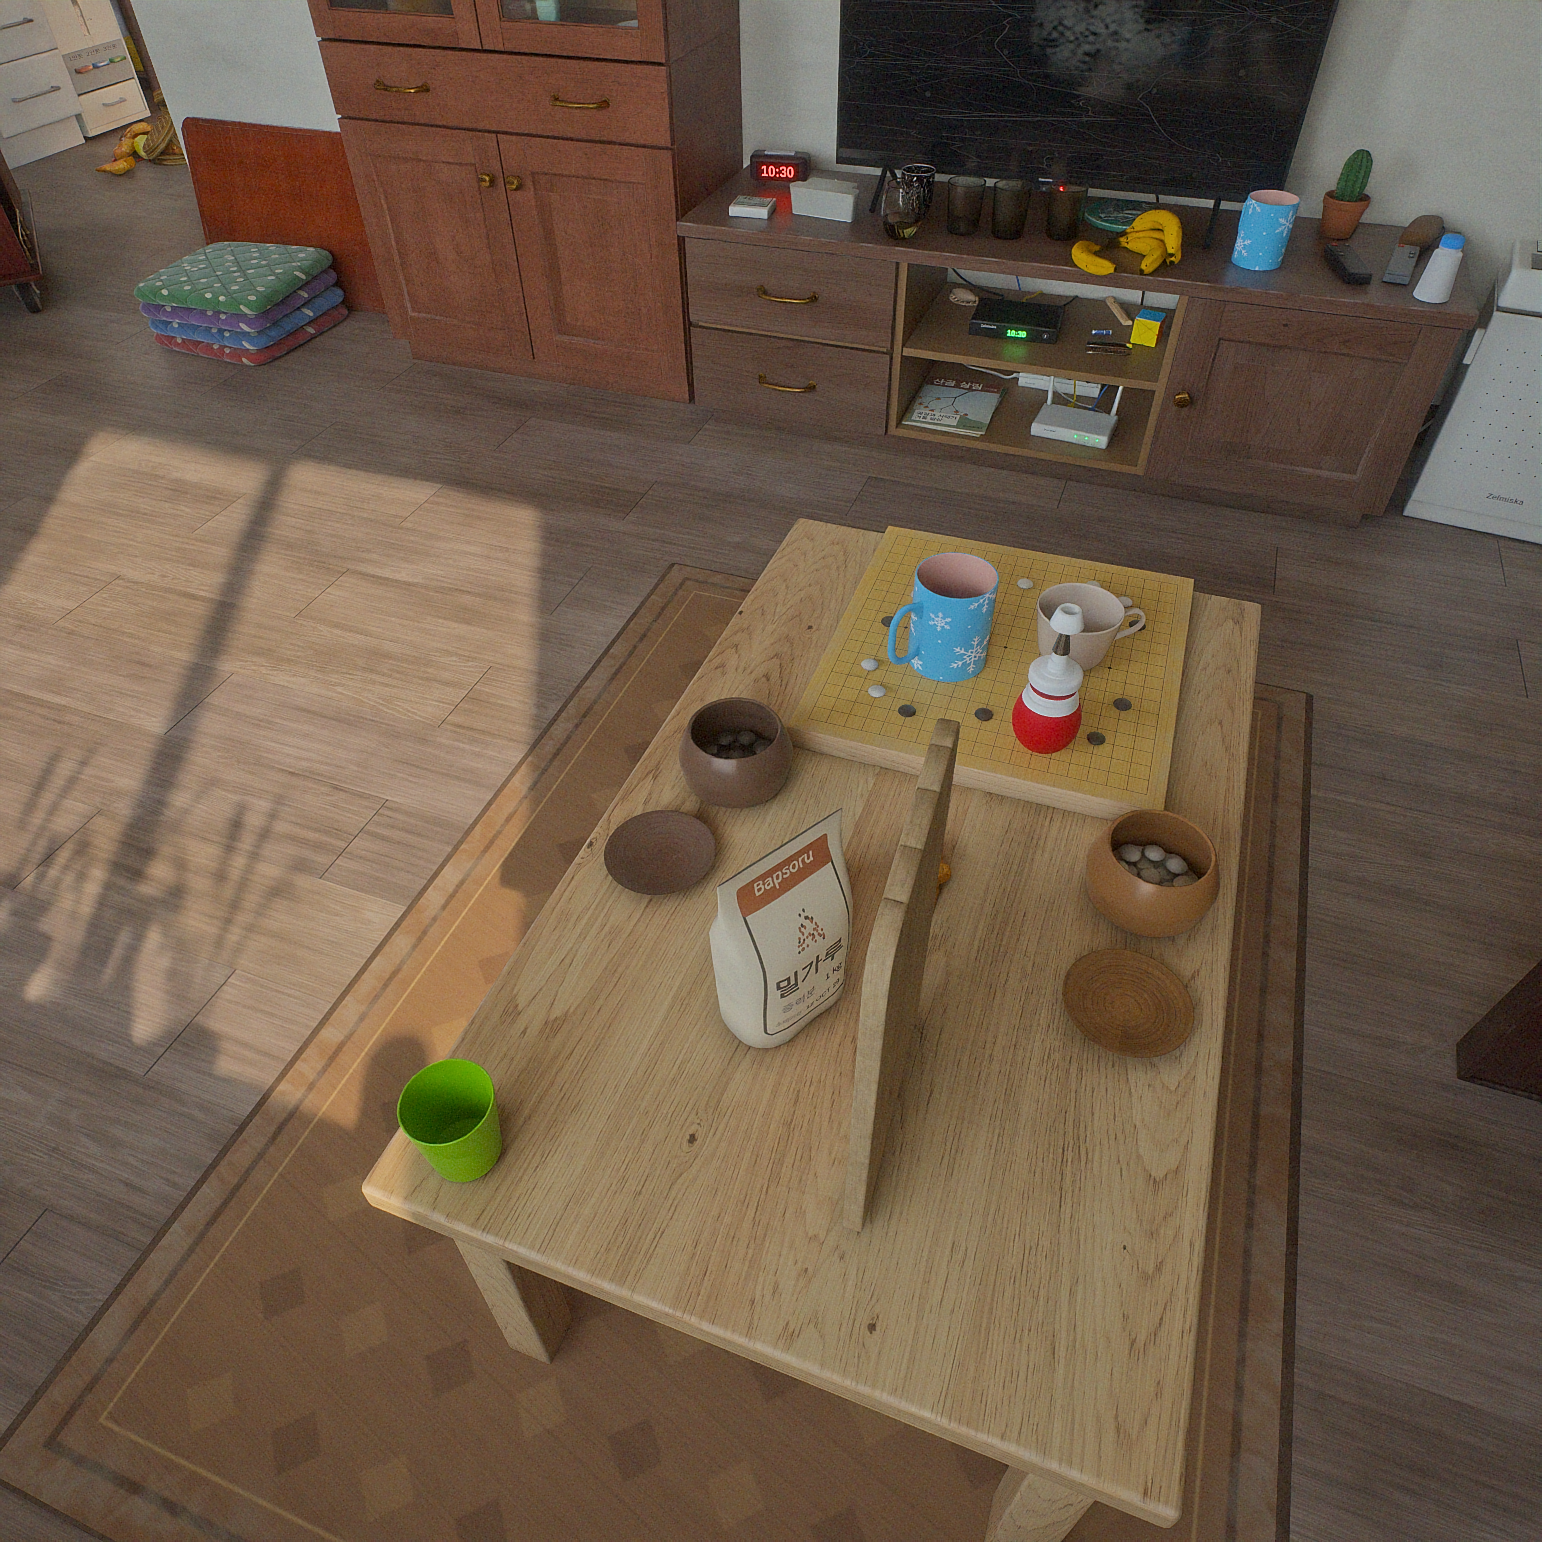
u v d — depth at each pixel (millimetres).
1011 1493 959
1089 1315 820
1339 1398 1183
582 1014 1016
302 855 1767
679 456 2684
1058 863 1138
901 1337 811
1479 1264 1281
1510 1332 1228
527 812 1821
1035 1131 926
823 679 1310
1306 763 1878
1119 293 2683
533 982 1042
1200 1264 847
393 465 2673
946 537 1528
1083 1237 862
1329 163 2358
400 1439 1164
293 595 2287
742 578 2297
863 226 2391
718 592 2263
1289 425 2266
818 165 2735
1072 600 1327
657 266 2615
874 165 2468
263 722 2001
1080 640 1254
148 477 2650
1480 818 1786
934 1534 1097
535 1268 870
